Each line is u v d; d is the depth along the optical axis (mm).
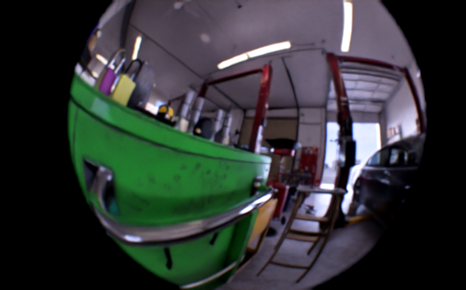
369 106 3447
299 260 346
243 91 6121
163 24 2160
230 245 249
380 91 2284
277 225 1148
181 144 118
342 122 1396
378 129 3190
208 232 64
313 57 2895
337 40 1904
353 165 923
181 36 2865
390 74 1325
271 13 1918
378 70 1715
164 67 4742
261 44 3032
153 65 4525
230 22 2382
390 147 632
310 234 377
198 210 127
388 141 2334
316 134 5320
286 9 1687
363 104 3608
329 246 400
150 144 85
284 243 698
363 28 979
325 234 320
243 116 8081
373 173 900
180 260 74
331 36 1896
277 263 285
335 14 1205
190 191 122
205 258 139
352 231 446
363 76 2358
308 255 384
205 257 141
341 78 1586
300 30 2166
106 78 60
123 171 53
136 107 125
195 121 153
